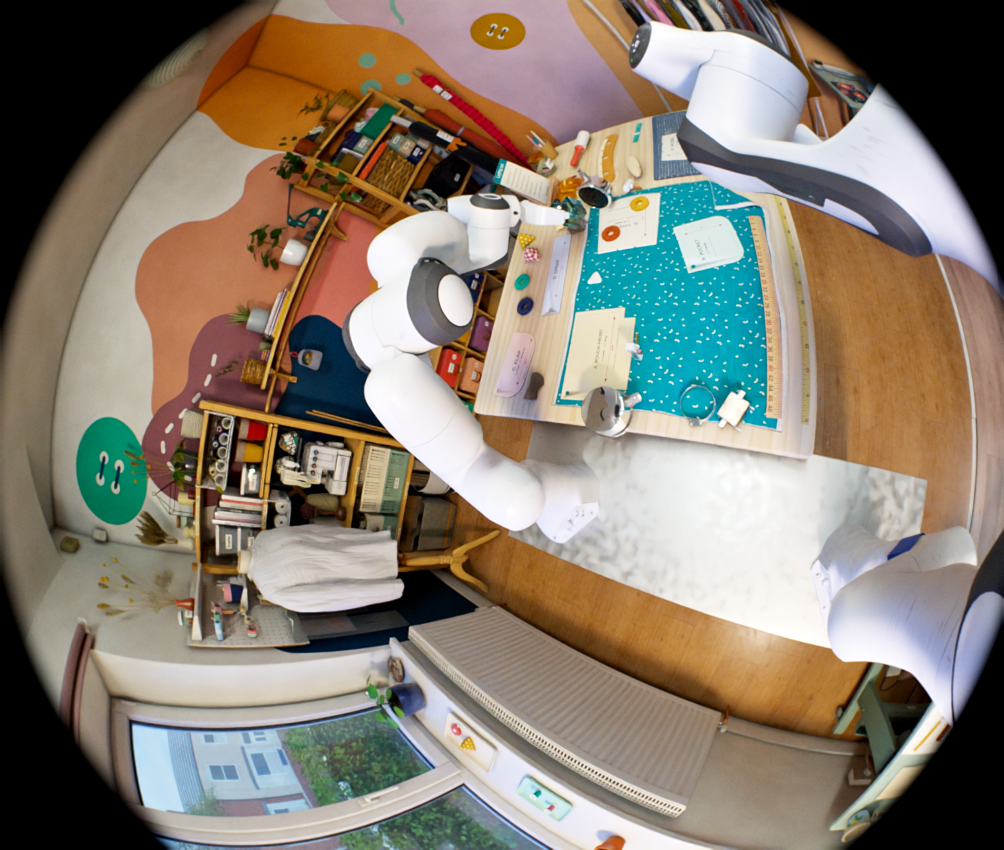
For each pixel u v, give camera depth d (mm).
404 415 396
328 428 1558
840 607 191
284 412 1645
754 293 483
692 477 652
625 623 1408
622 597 1450
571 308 801
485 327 2272
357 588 1246
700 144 140
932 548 107
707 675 1065
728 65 63
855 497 383
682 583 622
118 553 757
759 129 98
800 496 476
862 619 152
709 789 516
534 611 1780
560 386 792
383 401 380
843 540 355
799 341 419
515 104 1355
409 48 794
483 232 586
